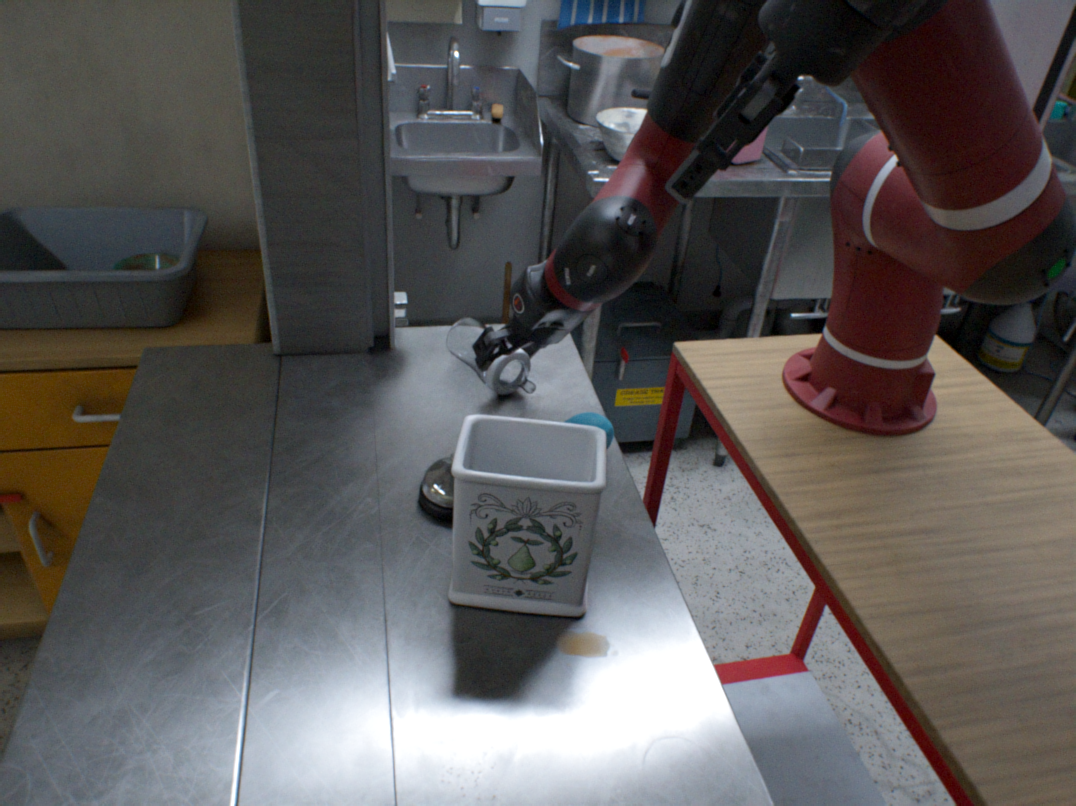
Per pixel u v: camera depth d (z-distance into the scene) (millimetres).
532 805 694
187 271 1489
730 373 1197
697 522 2338
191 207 1781
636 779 720
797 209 2119
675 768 731
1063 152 2700
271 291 1162
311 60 998
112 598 839
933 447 1084
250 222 1824
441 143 2390
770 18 544
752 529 2330
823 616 2088
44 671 765
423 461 1048
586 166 1982
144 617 822
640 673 810
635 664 818
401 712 757
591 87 2203
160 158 1712
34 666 769
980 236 751
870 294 1048
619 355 2346
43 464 1560
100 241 1672
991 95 638
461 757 725
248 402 1123
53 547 1676
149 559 884
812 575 922
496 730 749
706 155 565
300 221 1110
